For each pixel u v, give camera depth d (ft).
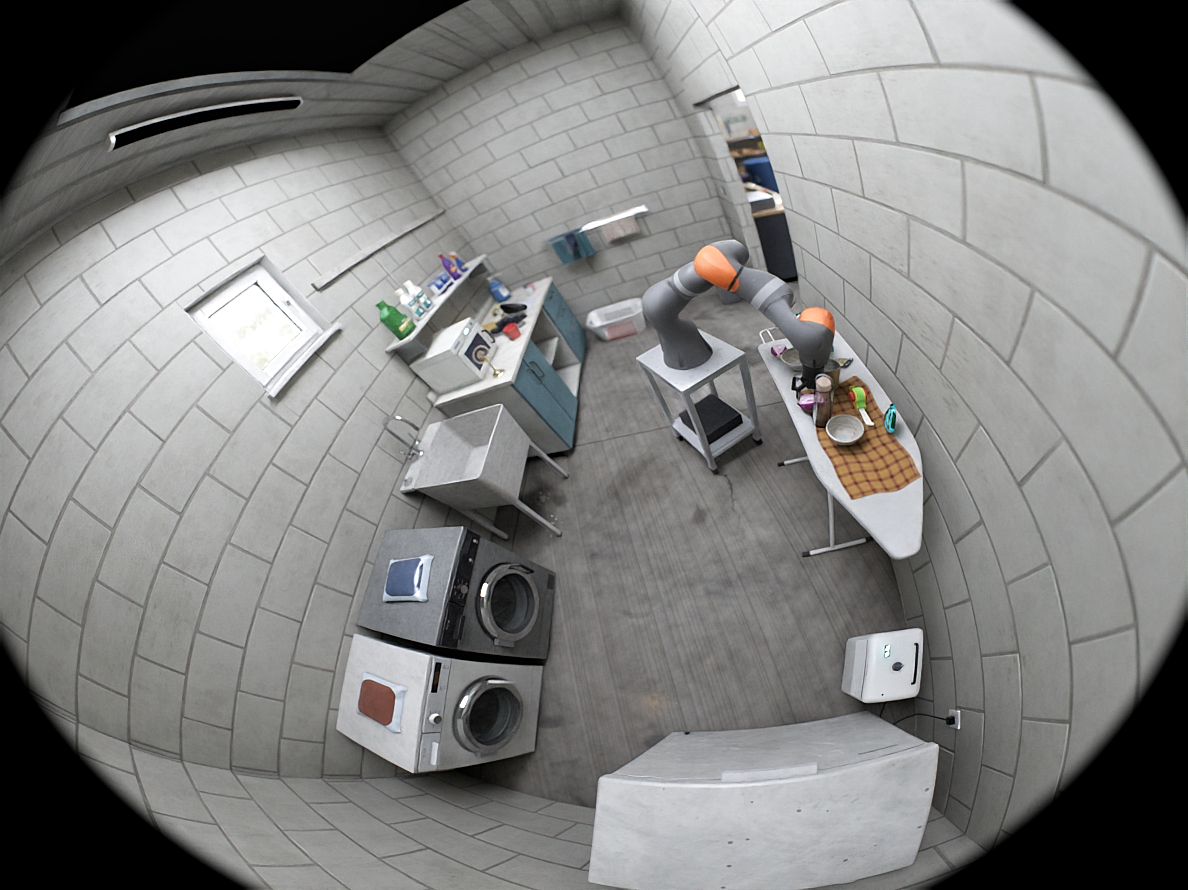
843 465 3.072
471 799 2.662
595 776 3.313
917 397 2.931
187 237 2.588
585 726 4.135
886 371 3.559
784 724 3.078
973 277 1.464
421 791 2.552
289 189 4.339
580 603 5.994
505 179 8.617
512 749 3.570
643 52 5.079
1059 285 0.684
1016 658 0.881
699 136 6.678
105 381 1.635
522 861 1.116
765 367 8.202
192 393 2.900
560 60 5.408
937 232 1.630
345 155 5.641
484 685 3.753
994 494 1.713
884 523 2.487
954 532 2.361
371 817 1.357
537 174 8.498
